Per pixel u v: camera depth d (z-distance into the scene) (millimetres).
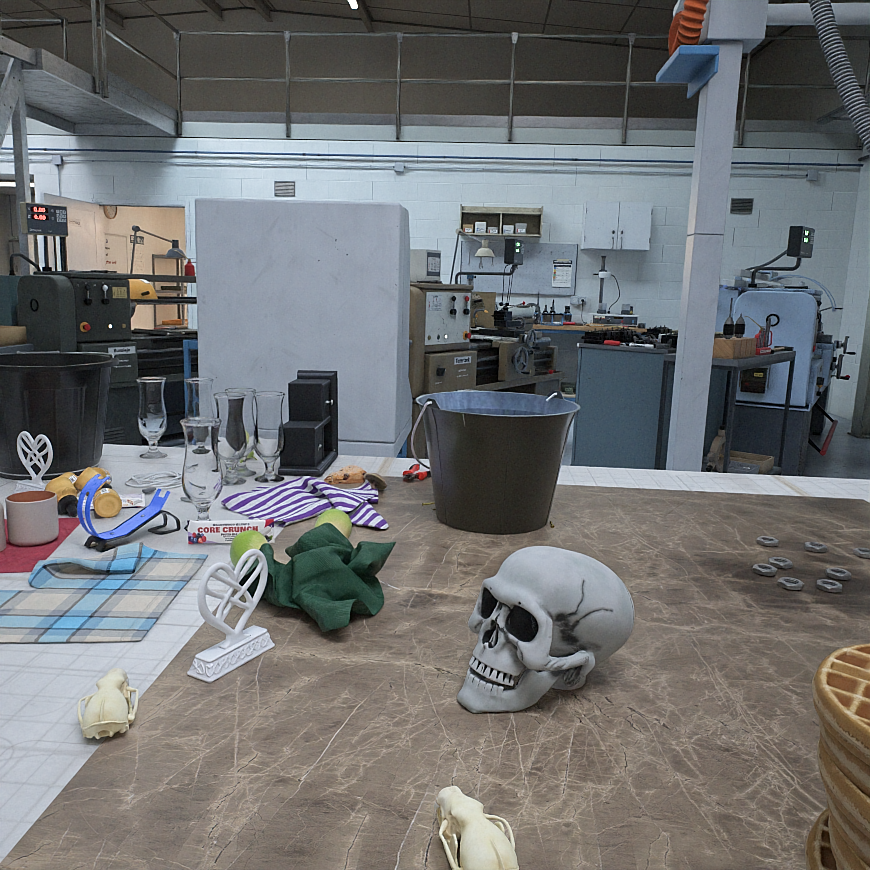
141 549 1265
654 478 1959
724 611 1140
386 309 2314
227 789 707
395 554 1339
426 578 1233
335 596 1089
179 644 989
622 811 693
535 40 12236
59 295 4523
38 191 8961
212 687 883
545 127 8415
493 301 6128
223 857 623
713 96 2995
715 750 791
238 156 8717
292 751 767
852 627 1098
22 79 6164
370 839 648
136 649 972
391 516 1559
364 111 12625
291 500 1602
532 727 822
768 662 985
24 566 1233
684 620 1104
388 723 821
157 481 1756
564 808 695
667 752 785
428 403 1434
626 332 4367
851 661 512
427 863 623
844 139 8209
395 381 2354
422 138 8531
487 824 611
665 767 760
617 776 743
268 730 801
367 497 1620
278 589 1116
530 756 771
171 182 8826
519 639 842
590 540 1447
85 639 985
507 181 8546
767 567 1312
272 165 8707
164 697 858
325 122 8580
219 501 1634
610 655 903
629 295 8667
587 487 1839
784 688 921
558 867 624
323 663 947
